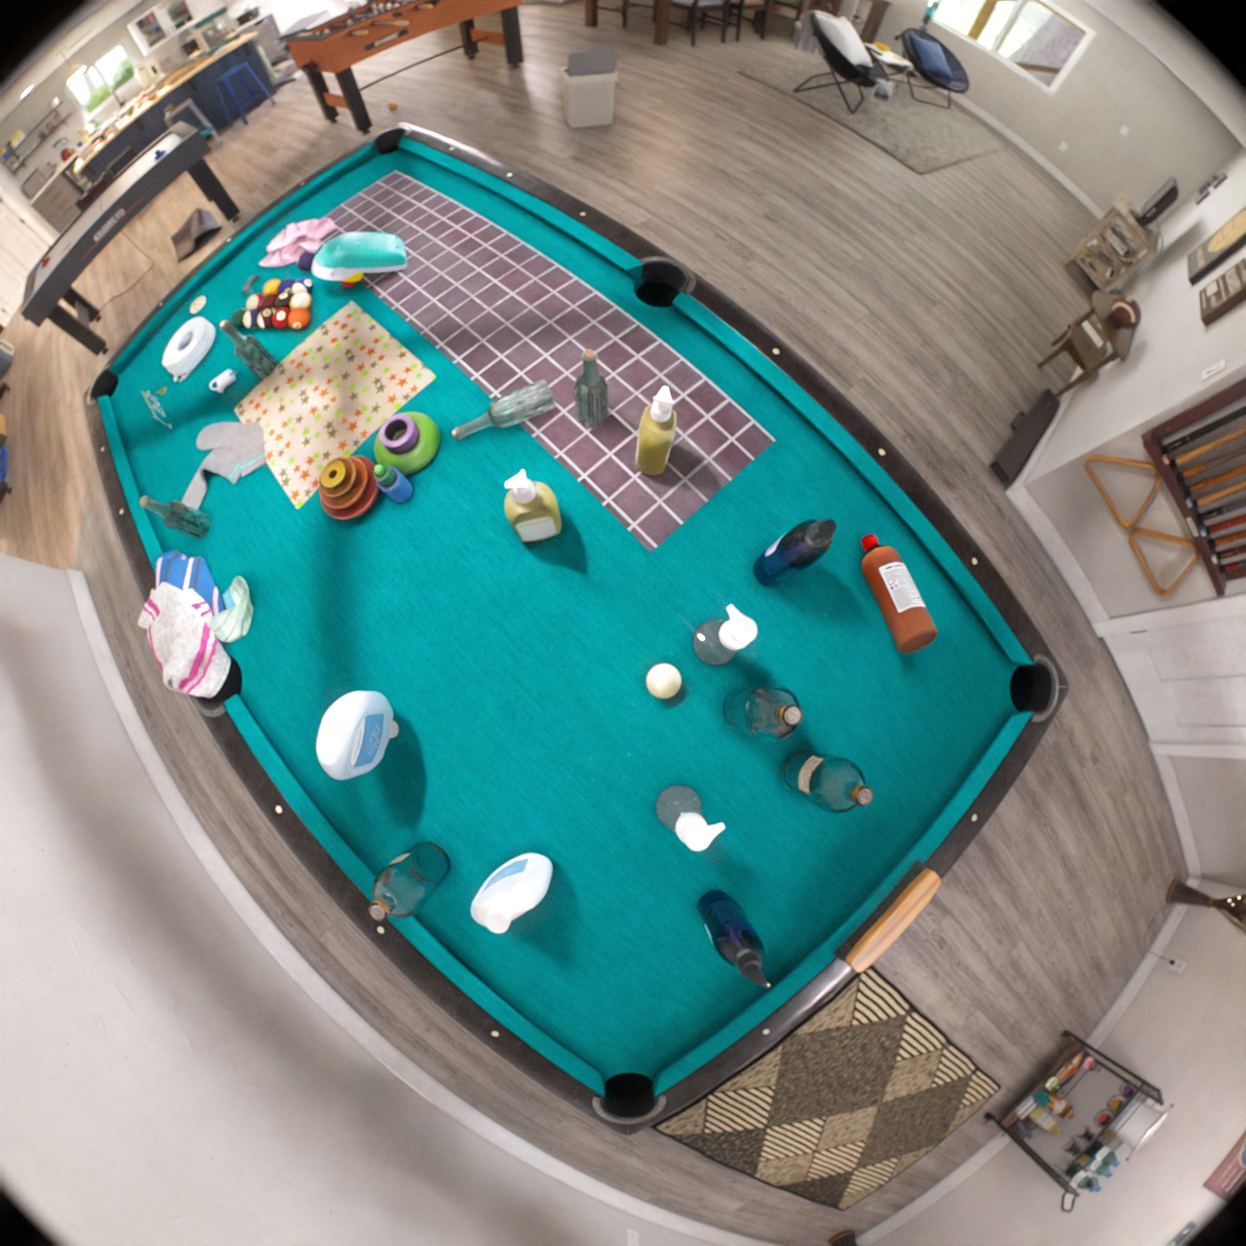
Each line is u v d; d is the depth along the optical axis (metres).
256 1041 0.968
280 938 1.433
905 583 0.779
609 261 0.939
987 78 1.744
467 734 0.835
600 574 0.869
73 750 1.065
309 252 0.886
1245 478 0.636
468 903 0.803
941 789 0.847
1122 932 1.523
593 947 0.802
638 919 0.810
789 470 0.900
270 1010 1.125
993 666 0.875
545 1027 0.779
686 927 0.810
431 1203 0.832
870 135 1.994
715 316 0.890
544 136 1.882
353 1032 1.332
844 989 1.492
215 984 1.016
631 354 0.916
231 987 1.064
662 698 0.822
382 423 0.888
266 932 1.394
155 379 0.895
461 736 0.834
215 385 0.894
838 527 0.892
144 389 0.892
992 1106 1.407
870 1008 1.482
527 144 1.871
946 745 0.856
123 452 0.832
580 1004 0.788
